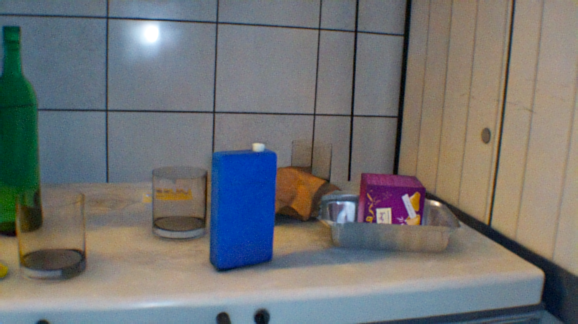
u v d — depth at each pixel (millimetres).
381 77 1395
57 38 1181
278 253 832
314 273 766
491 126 1034
